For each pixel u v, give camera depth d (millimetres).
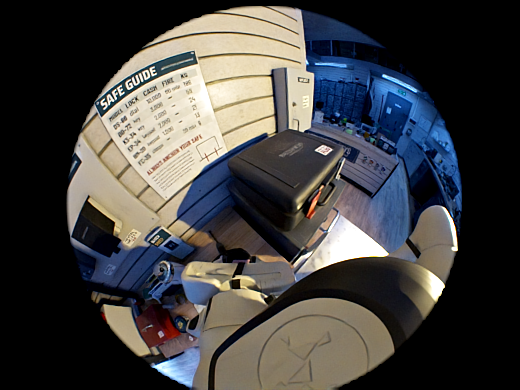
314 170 260
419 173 1024
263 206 337
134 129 144
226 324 58
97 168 86
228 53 162
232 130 401
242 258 328
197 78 178
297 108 446
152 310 217
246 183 336
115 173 151
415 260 88
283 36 159
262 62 246
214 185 486
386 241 1032
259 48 187
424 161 840
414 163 1281
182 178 350
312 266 378
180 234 470
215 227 540
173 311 291
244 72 249
